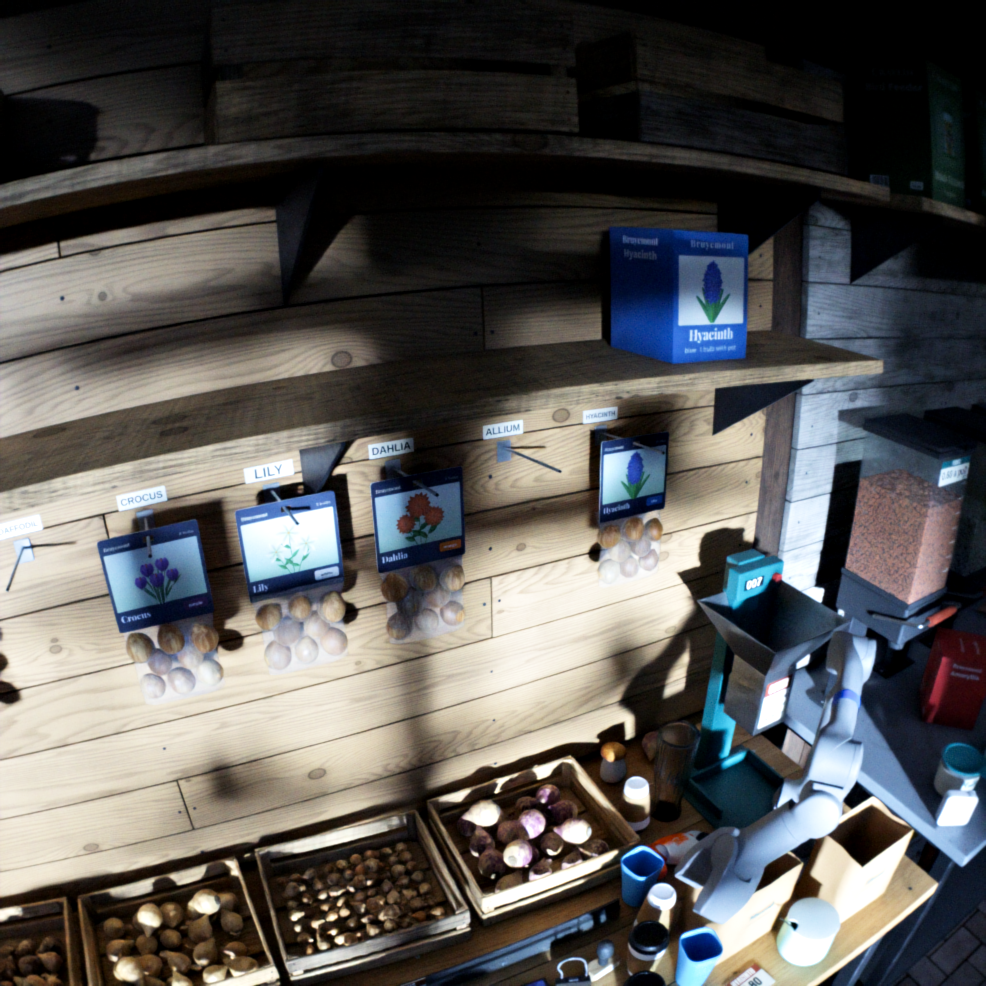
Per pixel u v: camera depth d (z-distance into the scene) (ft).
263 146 2.070
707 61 2.507
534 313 3.654
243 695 3.900
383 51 2.093
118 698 3.622
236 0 2.480
